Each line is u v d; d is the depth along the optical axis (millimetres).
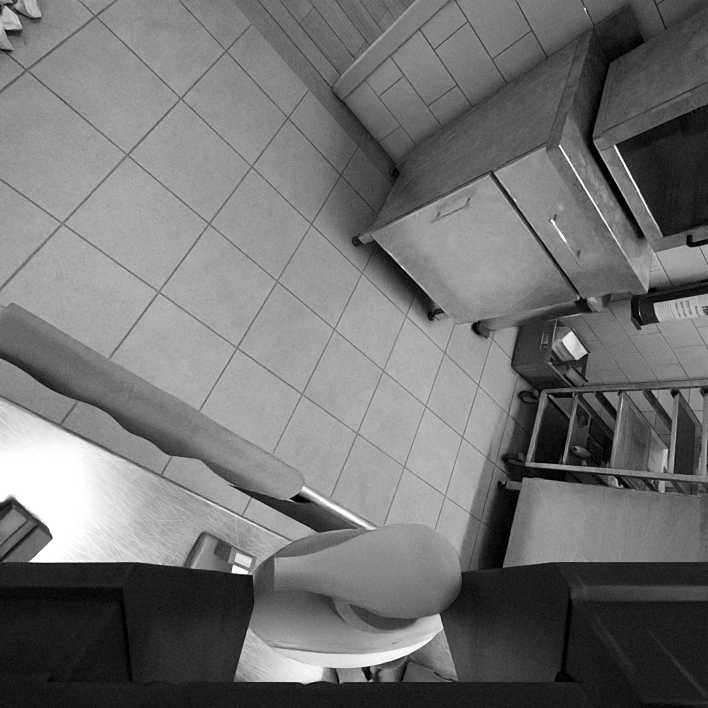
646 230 1354
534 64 1521
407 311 2023
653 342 2391
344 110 1927
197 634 89
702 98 1026
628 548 1683
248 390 1490
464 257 1616
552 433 2686
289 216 1678
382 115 1905
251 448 522
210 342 1428
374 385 1843
